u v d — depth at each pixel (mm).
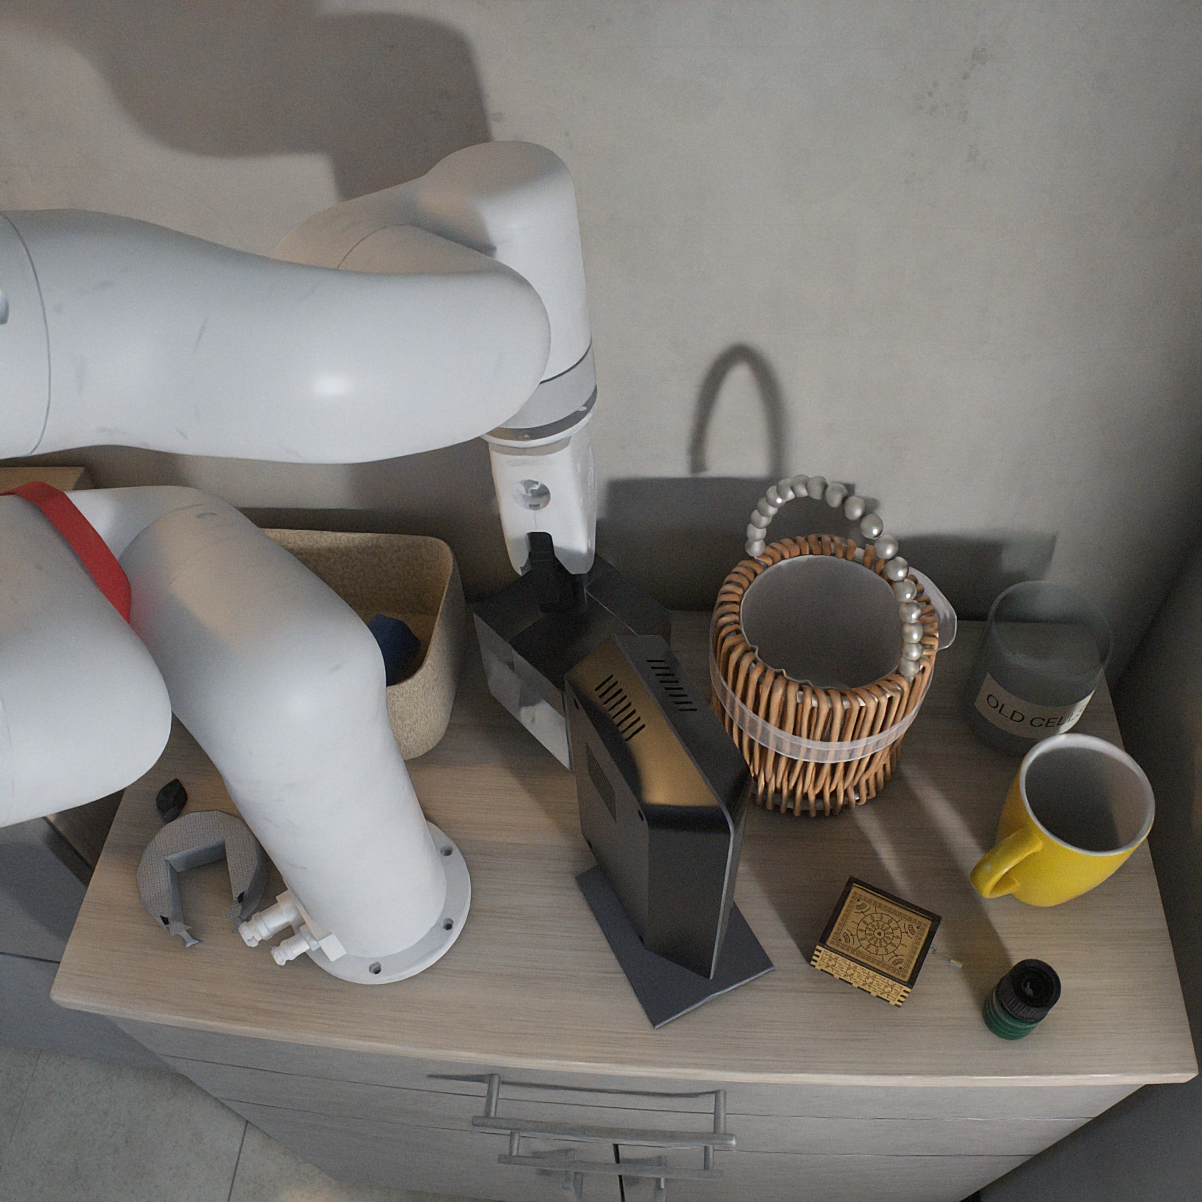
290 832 505
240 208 597
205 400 334
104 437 338
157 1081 1354
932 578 797
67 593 384
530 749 752
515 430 542
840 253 590
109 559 453
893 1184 929
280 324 329
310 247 421
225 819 693
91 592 400
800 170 552
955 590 805
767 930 650
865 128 528
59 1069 1363
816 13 483
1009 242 571
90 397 314
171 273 318
